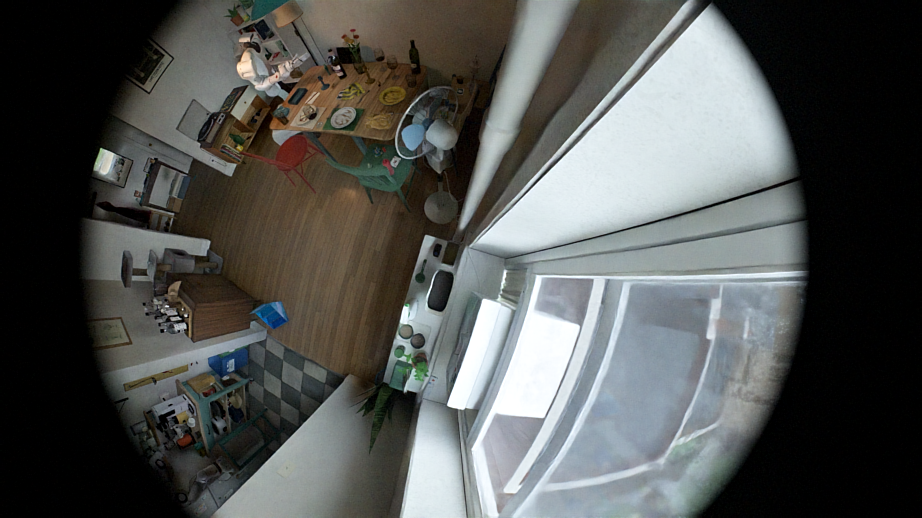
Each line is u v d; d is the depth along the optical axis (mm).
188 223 1948
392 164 1486
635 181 172
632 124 112
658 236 207
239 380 1557
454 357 924
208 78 1024
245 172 2001
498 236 652
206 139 1239
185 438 670
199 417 826
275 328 1778
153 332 634
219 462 722
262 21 858
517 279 837
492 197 740
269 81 1059
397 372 1053
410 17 1085
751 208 67
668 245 193
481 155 405
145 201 1245
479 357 709
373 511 527
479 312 727
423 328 1078
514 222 472
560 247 519
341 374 1759
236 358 1560
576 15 166
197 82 919
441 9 981
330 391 1736
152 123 628
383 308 1828
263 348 1774
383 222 1907
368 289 1845
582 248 412
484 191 582
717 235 116
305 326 1807
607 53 92
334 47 1432
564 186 252
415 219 1907
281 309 1777
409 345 1073
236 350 1567
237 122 1603
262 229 1914
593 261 373
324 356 1777
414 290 1103
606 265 328
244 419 1493
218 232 1920
